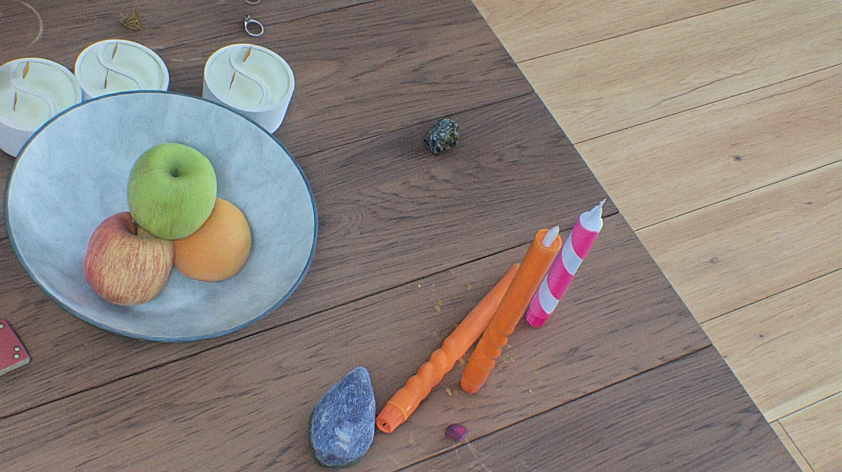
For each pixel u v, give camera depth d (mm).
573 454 1331
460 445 1311
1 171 1363
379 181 1464
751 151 2683
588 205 1511
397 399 1294
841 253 2588
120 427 1240
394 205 1450
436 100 1546
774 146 2705
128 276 1248
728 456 1370
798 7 2956
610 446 1346
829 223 2624
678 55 2788
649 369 1409
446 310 1391
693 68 2776
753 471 1367
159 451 1235
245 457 1251
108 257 1245
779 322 2461
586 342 1408
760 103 2764
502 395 1350
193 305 1314
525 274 1191
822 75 2853
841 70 2875
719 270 2497
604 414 1365
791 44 2884
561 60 2704
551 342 1398
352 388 1246
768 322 2455
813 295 2514
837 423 2366
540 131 1556
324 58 1543
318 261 1389
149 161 1228
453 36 1608
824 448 2331
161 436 1244
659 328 1439
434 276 1411
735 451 1376
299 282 1265
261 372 1304
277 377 1304
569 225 1489
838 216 2639
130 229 1271
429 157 1498
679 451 1361
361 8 1599
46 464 1205
